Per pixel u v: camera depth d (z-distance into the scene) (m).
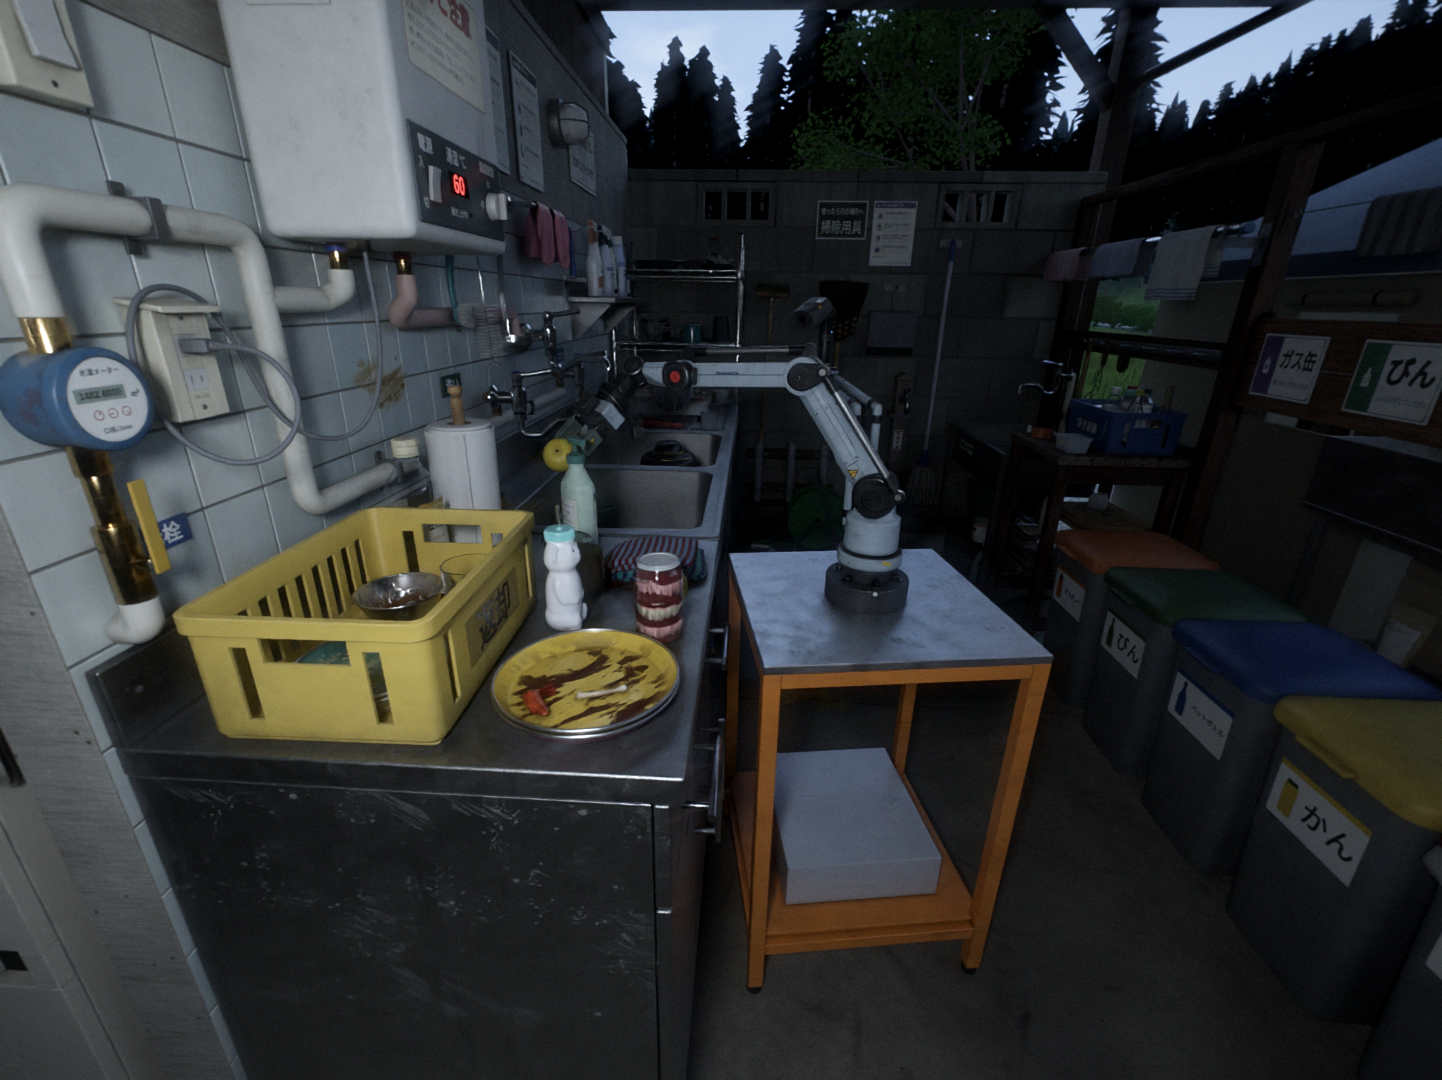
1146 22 2.904
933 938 1.265
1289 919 1.286
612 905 0.698
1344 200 2.813
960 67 14.422
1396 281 2.081
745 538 3.732
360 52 0.739
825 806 1.410
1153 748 1.730
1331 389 1.746
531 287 1.858
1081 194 3.085
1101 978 1.315
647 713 0.680
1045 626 2.498
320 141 0.775
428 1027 0.792
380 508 0.938
